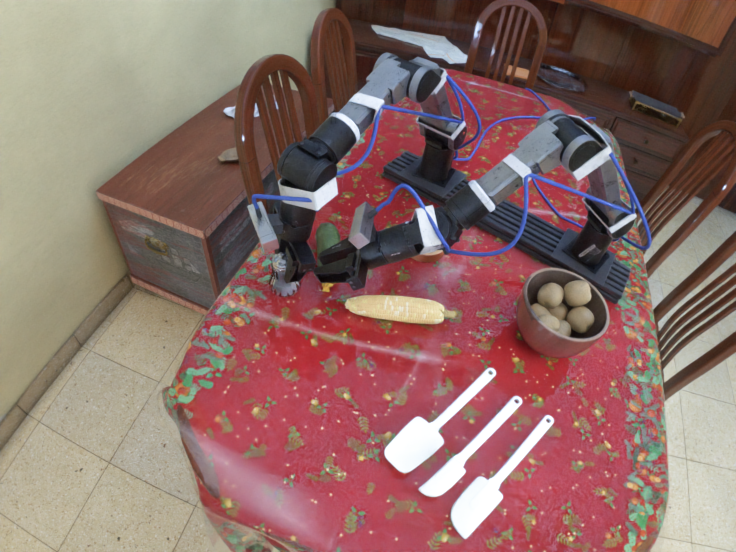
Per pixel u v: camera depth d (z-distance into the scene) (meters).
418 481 0.618
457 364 0.761
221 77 1.841
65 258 1.341
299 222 0.683
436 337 0.796
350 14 2.661
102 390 1.426
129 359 1.522
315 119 1.143
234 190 1.386
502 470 0.628
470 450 0.646
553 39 2.383
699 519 1.263
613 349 0.810
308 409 0.680
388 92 0.668
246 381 0.701
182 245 1.368
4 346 1.167
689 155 1.282
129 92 1.365
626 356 0.800
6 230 1.072
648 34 2.147
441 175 1.038
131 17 1.228
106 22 1.143
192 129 1.619
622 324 0.855
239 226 1.474
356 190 1.062
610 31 2.223
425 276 0.894
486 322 0.828
